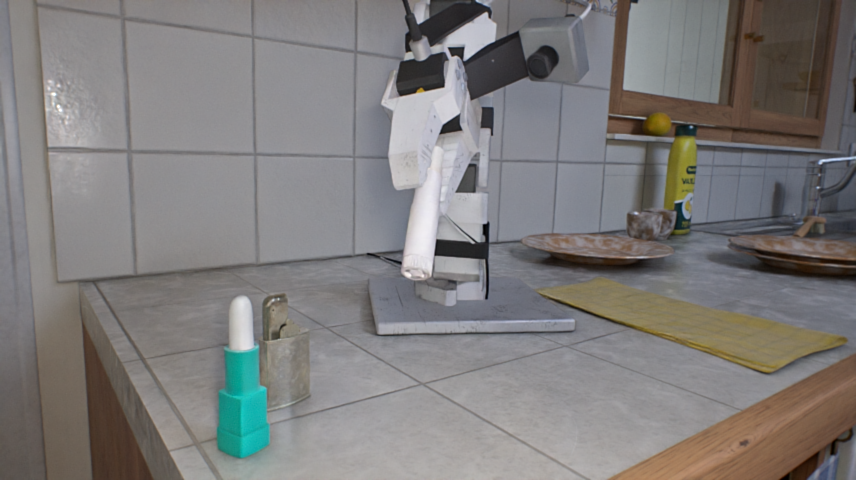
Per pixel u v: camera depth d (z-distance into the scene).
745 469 0.327
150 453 0.344
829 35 1.879
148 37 0.663
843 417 0.421
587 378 0.415
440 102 0.315
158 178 0.692
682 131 1.215
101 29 0.635
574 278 0.758
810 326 0.567
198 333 0.487
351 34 0.815
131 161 0.672
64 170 0.633
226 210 0.746
